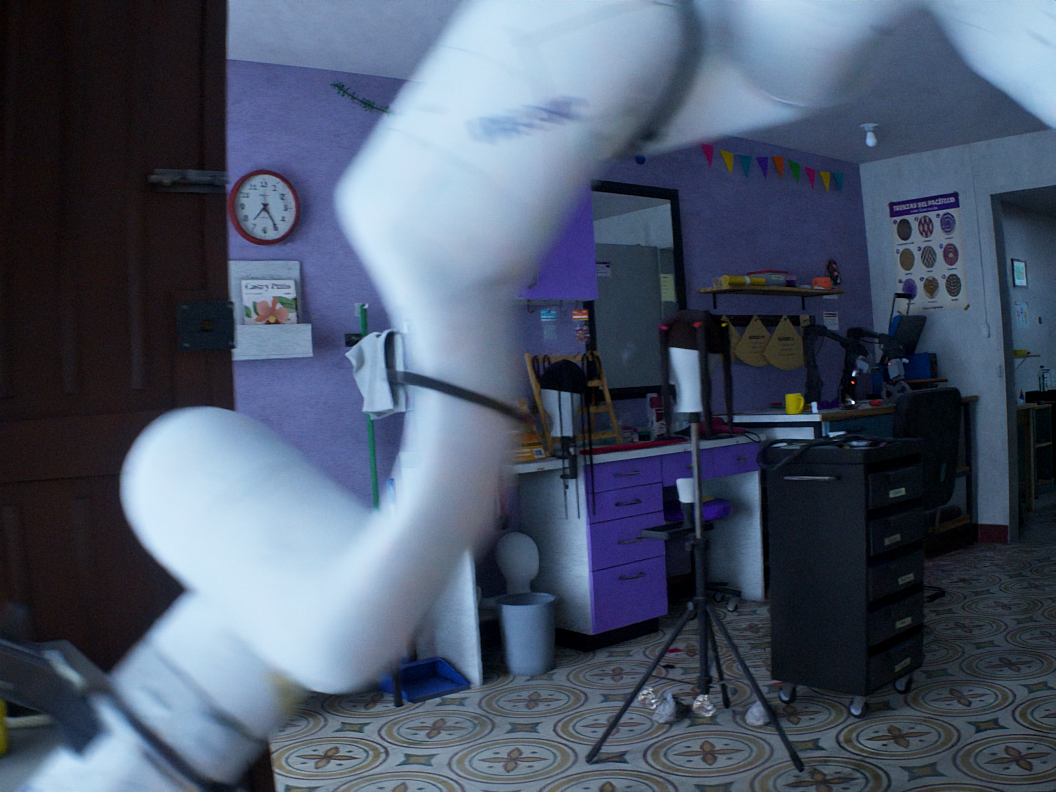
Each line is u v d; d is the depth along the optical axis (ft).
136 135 5.658
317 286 12.015
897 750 8.418
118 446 5.574
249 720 1.418
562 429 12.383
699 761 8.773
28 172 5.259
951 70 12.874
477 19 1.254
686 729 9.679
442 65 1.262
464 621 11.834
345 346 12.232
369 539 1.177
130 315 5.672
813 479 9.430
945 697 9.656
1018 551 16.654
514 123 1.221
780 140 17.416
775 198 17.707
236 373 11.334
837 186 19.037
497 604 12.158
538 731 9.959
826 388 18.528
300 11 9.993
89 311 5.514
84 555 5.432
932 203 18.332
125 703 3.202
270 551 1.216
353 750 9.587
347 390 12.253
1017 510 17.705
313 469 1.353
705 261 16.417
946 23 1.271
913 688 10.104
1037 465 23.776
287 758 9.360
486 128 1.220
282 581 1.198
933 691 9.908
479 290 1.252
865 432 15.167
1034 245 25.551
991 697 9.422
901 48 11.985
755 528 15.071
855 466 9.210
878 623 9.263
